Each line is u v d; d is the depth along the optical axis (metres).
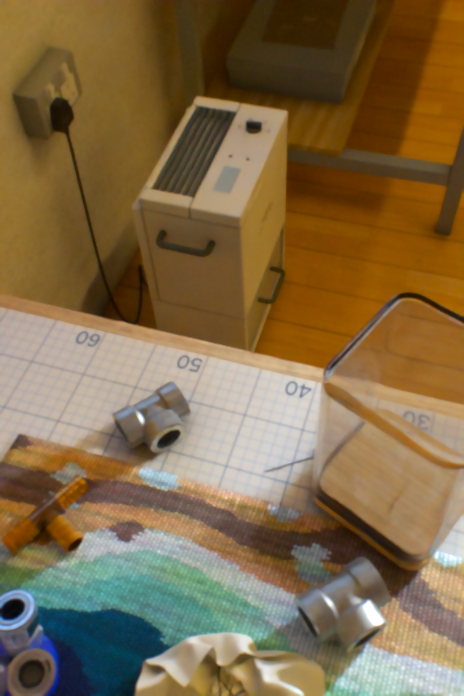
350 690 0.478
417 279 1.848
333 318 1.784
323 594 0.483
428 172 1.794
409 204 2.012
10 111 1.269
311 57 1.912
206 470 0.578
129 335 0.691
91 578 0.528
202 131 1.448
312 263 1.897
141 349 0.653
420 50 2.439
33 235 1.426
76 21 1.415
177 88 1.985
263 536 0.541
